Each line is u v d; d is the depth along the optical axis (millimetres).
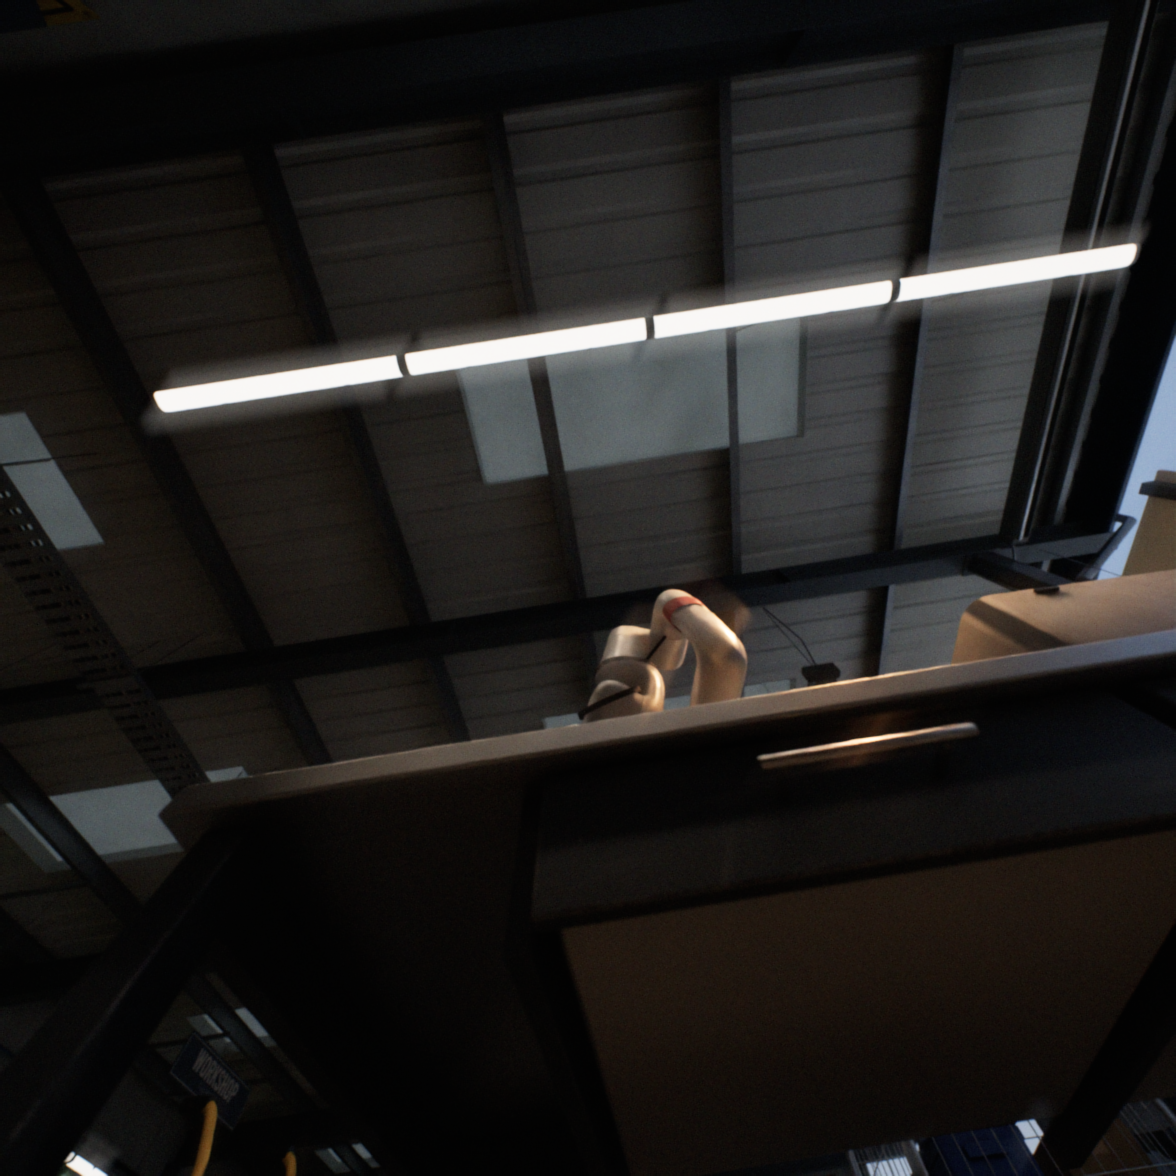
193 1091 4113
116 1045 296
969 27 2596
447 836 446
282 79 2268
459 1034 586
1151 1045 433
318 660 3552
